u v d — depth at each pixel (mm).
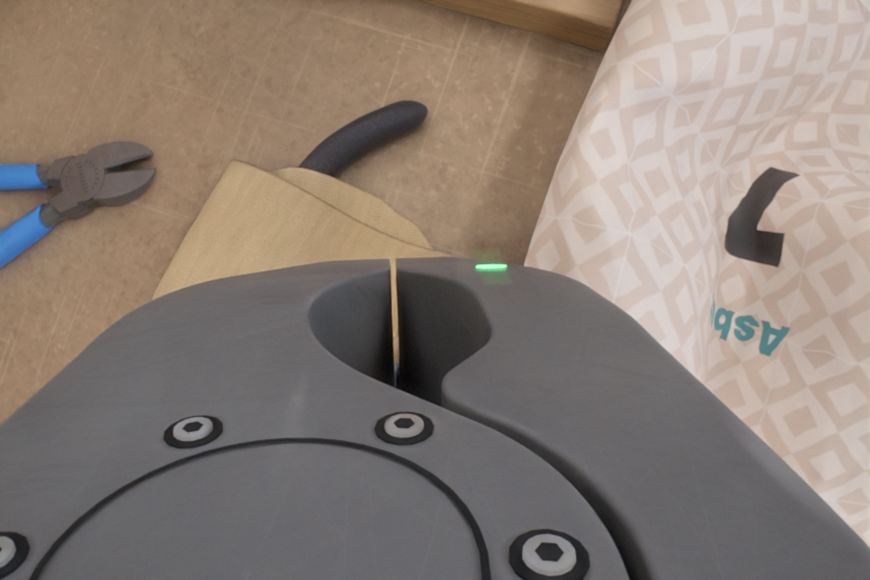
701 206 192
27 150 244
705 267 187
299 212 214
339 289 89
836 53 188
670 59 167
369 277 99
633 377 55
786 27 172
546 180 222
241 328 68
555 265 176
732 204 209
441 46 231
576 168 172
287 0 239
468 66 229
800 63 184
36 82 247
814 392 184
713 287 195
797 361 188
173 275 212
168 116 239
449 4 228
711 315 200
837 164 201
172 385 55
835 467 183
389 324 108
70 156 229
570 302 74
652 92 169
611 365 57
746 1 167
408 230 222
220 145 235
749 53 170
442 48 231
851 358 176
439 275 92
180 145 237
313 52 236
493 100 227
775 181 201
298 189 214
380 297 103
